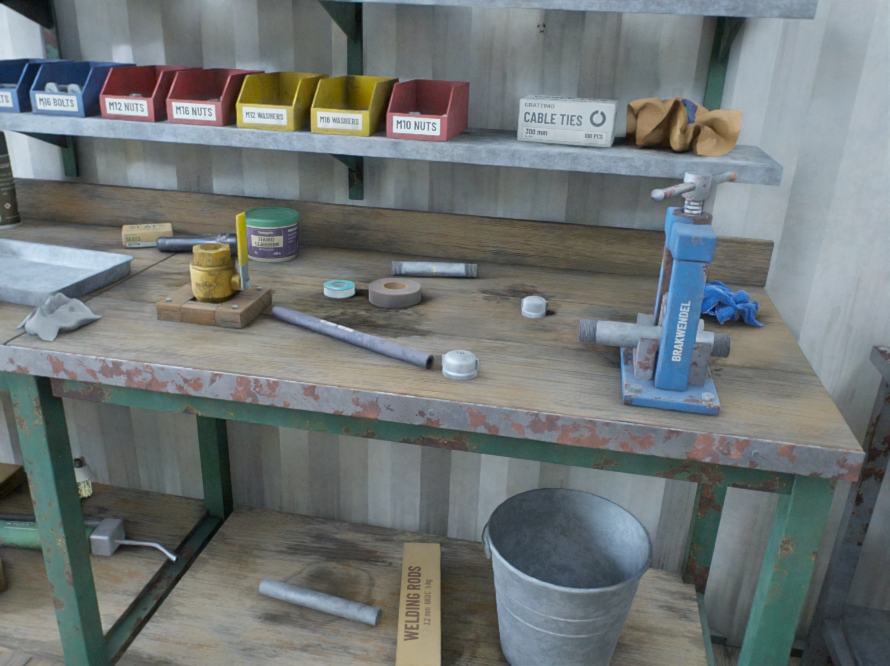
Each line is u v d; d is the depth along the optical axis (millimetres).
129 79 1430
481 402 968
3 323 1144
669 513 1715
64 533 1244
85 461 1975
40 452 1187
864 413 1566
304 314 1168
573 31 1373
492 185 1538
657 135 1269
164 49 1530
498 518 1446
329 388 997
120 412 1922
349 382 1004
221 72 1486
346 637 1479
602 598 1269
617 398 991
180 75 1364
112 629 1485
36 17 1507
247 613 1528
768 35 1336
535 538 1533
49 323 1106
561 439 959
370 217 1546
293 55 1485
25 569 1622
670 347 960
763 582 1053
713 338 1010
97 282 1284
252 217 1461
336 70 1512
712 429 924
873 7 1273
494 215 1560
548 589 1255
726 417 954
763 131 1404
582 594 1247
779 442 906
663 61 1388
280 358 1066
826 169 1386
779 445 906
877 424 1454
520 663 1396
